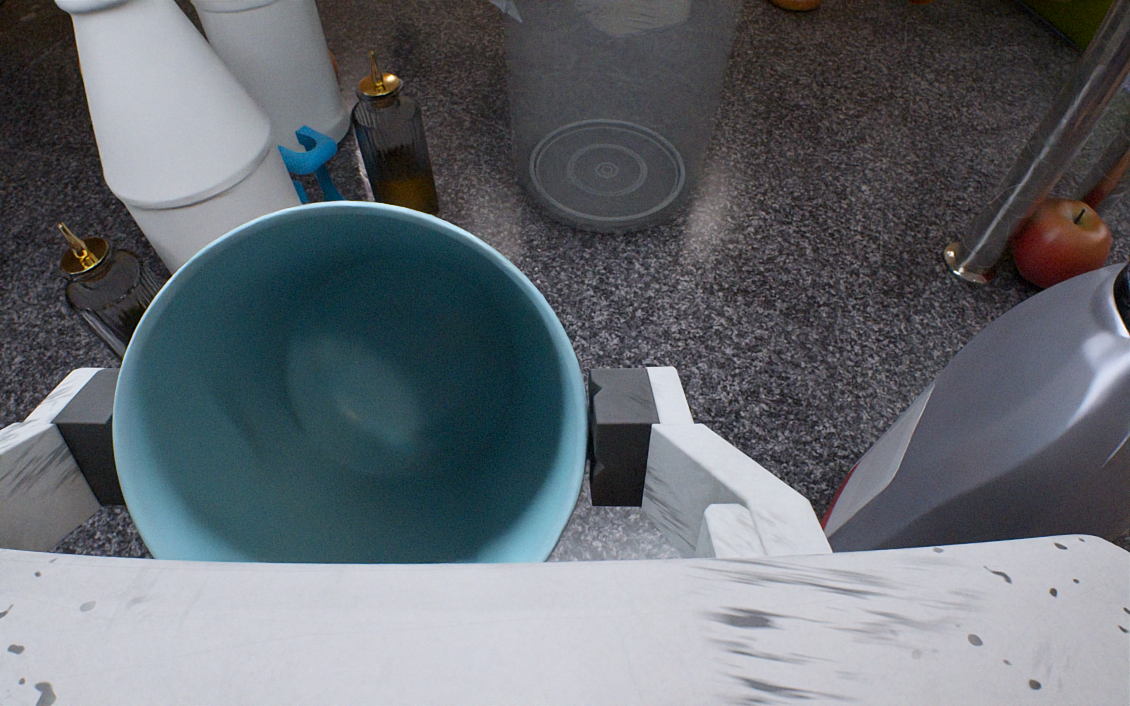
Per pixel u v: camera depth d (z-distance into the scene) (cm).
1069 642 5.1
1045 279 41.8
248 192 29.6
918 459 21.1
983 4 73.1
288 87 44.4
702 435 8.8
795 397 38.4
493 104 54.8
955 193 50.4
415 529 14.0
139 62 23.5
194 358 10.5
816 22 66.4
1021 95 60.6
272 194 31.2
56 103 55.0
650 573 5.8
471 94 55.6
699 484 8.4
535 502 11.3
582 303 42.1
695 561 6.0
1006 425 17.1
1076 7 65.7
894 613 5.4
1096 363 15.1
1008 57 65.2
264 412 14.7
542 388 13.2
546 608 5.4
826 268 44.8
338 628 5.1
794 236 46.5
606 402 9.4
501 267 9.1
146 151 25.7
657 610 5.4
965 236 43.9
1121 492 15.0
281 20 40.7
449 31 62.1
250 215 30.4
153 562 5.7
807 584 5.7
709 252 45.3
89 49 22.7
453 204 47.3
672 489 9.0
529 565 5.9
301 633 5.1
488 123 53.2
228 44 40.8
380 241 12.7
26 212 46.0
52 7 67.7
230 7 38.3
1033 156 36.4
